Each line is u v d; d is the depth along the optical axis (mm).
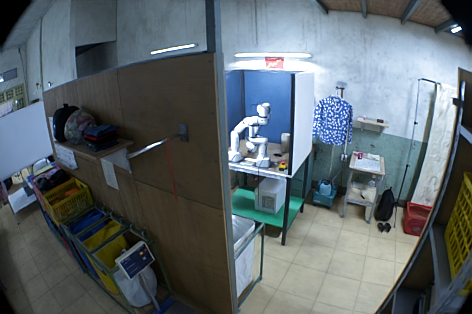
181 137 1214
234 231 2065
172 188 1423
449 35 1715
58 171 2380
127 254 1446
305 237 2777
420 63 2195
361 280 2048
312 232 2848
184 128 1180
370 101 2835
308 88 2312
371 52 2542
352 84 2880
